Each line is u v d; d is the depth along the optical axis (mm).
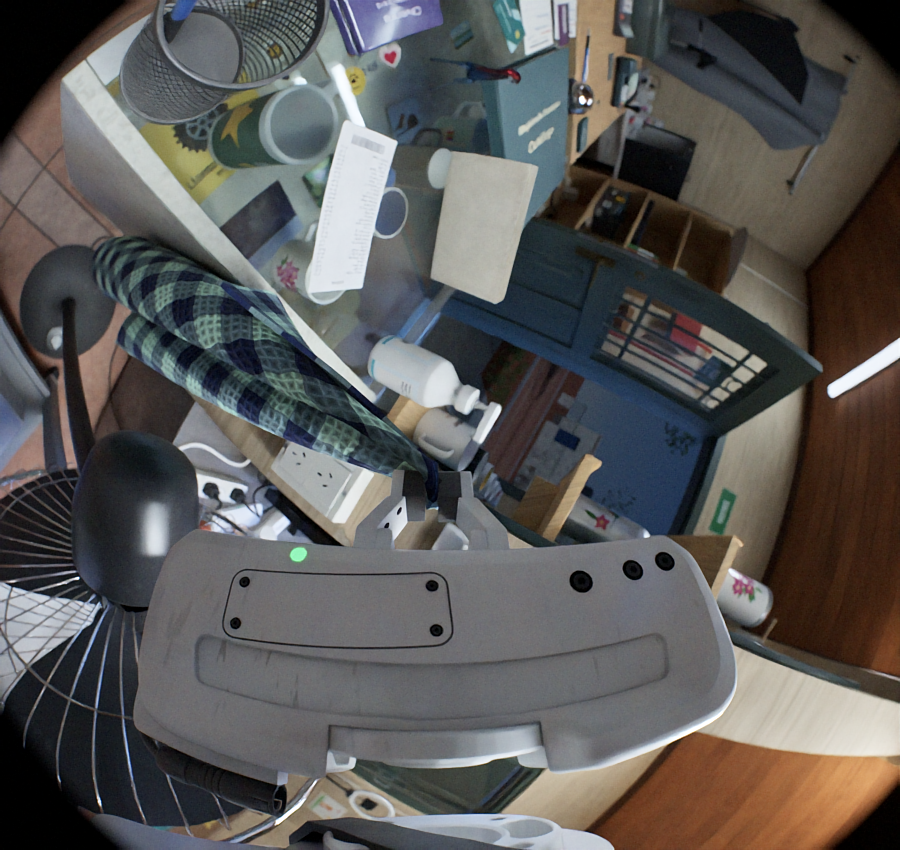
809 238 1578
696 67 983
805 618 869
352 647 74
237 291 128
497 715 65
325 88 193
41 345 353
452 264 396
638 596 93
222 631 67
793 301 1767
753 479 1472
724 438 1563
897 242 672
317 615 79
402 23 131
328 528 376
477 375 3775
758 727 217
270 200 456
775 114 926
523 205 319
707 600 87
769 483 1446
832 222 1296
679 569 100
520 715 64
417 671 73
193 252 195
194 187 316
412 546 359
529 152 408
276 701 58
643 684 71
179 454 176
